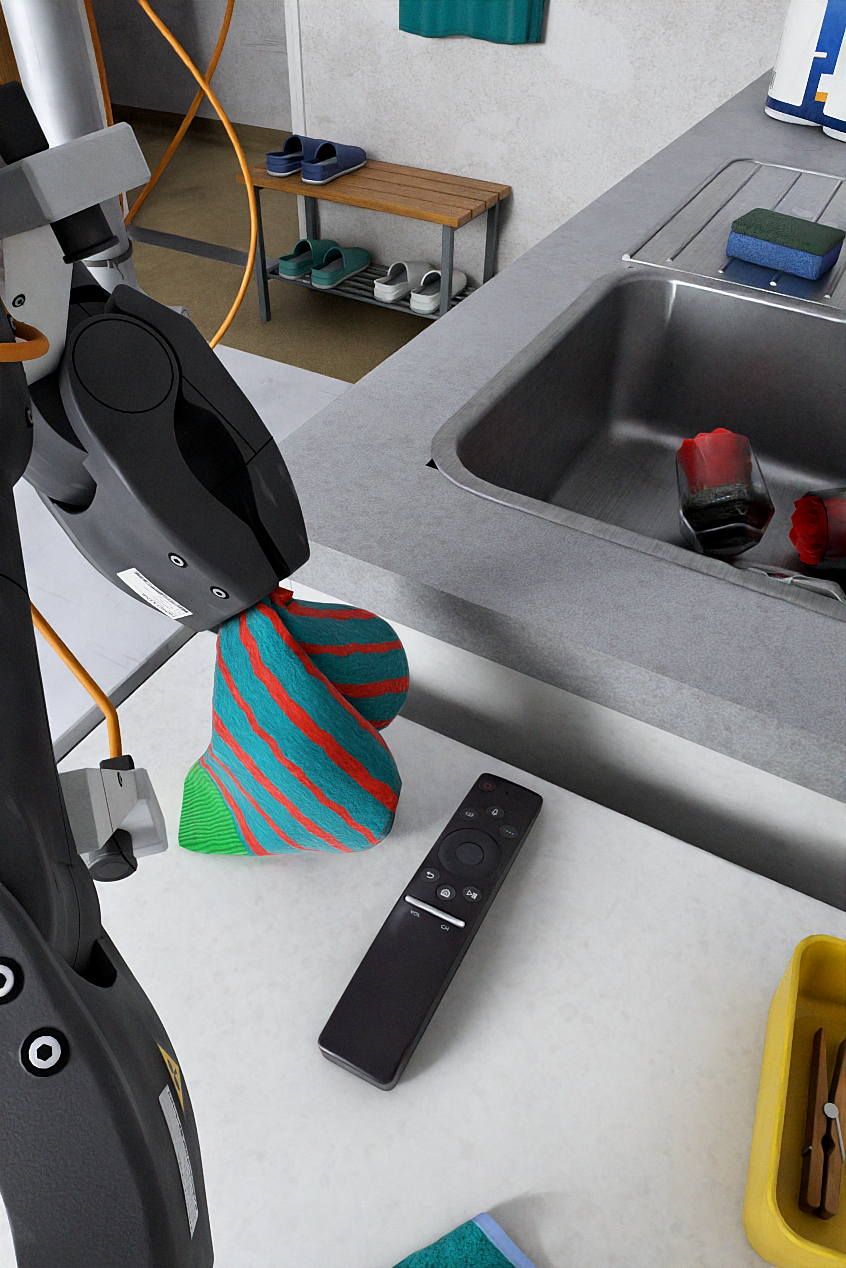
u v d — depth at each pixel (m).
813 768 0.432
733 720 0.440
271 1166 0.335
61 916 0.181
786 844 0.481
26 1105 0.148
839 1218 0.320
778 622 0.475
